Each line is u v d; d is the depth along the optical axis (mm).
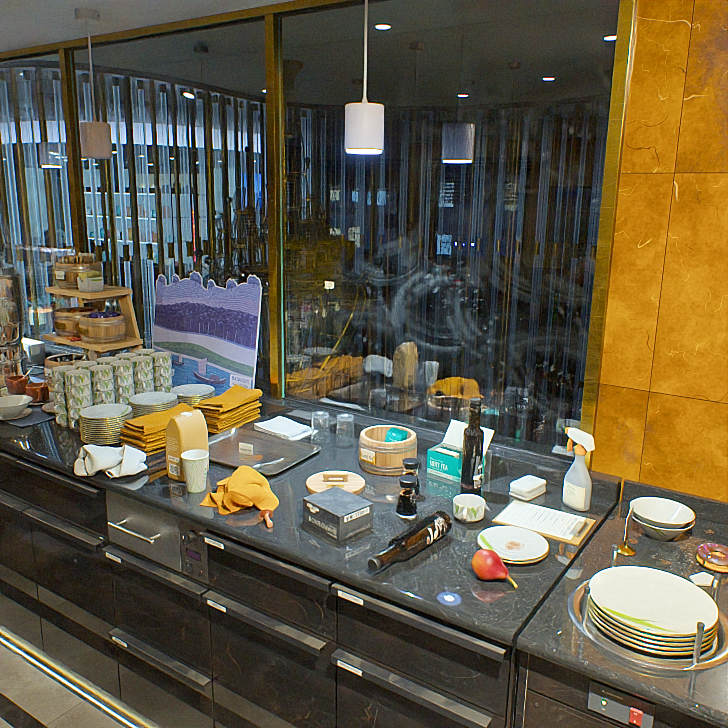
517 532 1797
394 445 2178
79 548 2318
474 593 1555
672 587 1516
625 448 2060
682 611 1431
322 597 1725
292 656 1826
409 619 1543
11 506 2468
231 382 2844
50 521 2361
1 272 2968
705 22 1749
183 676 2067
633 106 1877
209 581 1963
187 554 1994
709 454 1932
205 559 1955
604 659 1340
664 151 1855
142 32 2819
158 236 4334
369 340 5871
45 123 3846
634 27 1836
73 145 3221
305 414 2650
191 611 2036
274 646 1859
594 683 1348
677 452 1979
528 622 1486
